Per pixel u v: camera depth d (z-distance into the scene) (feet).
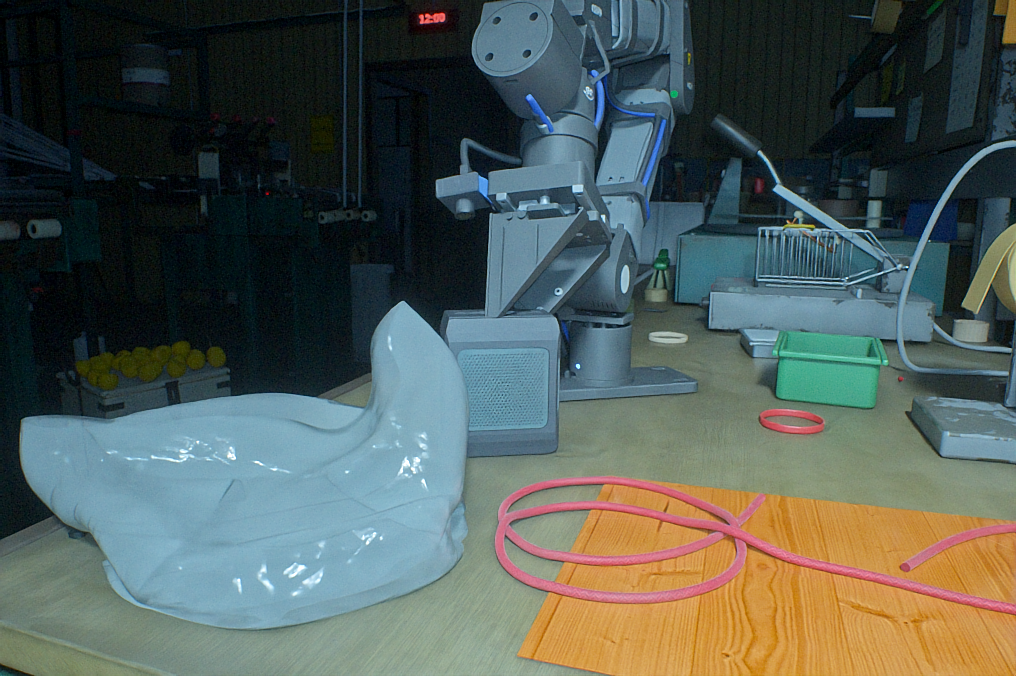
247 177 11.038
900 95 6.186
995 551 1.246
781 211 5.520
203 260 10.351
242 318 10.325
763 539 1.305
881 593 1.115
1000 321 7.757
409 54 18.717
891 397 2.297
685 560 1.229
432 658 0.964
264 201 9.863
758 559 1.231
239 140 11.461
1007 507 1.443
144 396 7.775
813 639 0.997
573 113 1.784
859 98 15.642
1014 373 1.898
